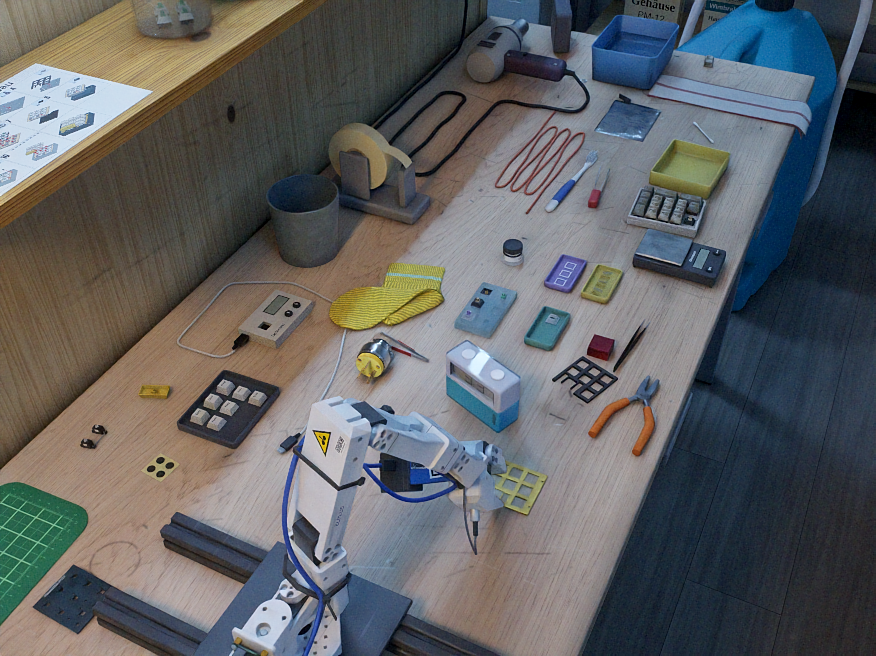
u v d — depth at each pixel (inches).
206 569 39.19
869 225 111.13
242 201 55.76
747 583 74.75
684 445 85.68
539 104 68.94
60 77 36.69
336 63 60.94
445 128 66.45
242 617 35.87
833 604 73.25
